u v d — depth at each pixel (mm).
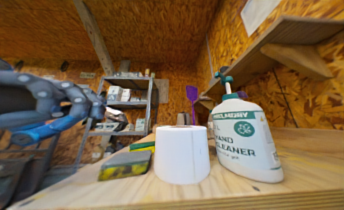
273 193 116
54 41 1268
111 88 1046
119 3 870
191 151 148
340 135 213
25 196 850
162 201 106
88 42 1290
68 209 98
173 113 1447
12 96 117
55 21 1018
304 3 284
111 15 967
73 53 1492
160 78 1639
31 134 428
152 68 1697
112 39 1247
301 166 181
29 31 1126
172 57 1609
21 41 1263
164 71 1694
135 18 997
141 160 163
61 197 112
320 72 230
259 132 152
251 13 481
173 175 137
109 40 1262
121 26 1079
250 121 159
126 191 121
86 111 140
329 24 206
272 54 256
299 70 249
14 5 876
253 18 469
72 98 130
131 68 1665
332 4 233
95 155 835
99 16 975
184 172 136
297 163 194
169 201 107
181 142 150
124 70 1572
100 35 1041
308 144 264
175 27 1097
